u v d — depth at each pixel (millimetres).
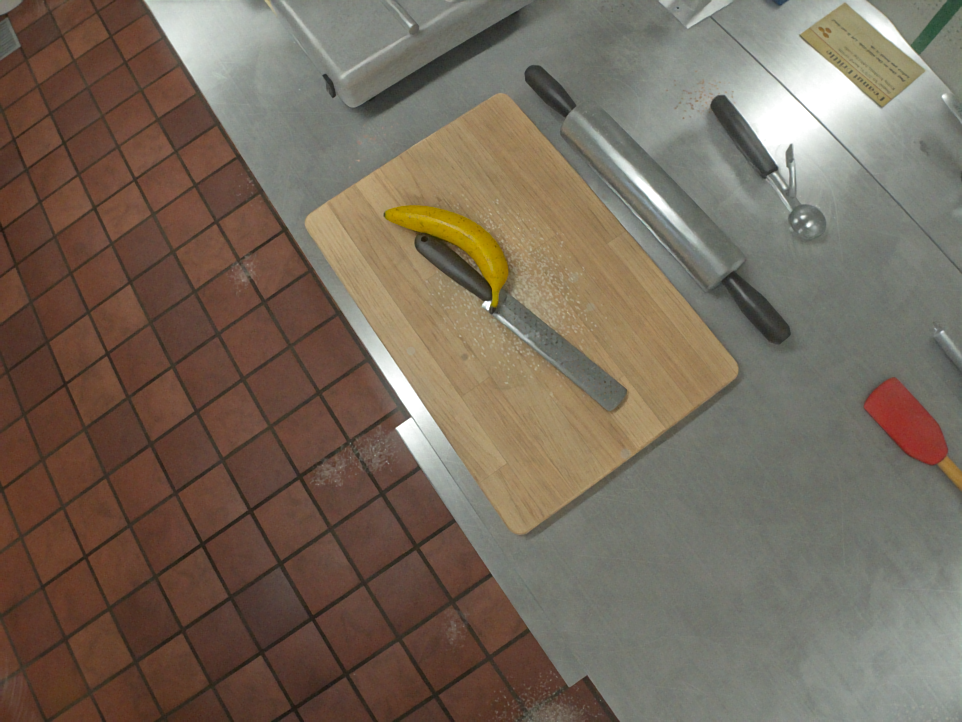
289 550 1551
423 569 1514
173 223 1827
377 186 750
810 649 601
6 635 1545
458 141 757
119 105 1972
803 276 704
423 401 677
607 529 650
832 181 732
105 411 1689
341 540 1547
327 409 1640
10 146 1973
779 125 757
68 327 1770
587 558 644
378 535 1544
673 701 600
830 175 734
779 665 600
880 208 718
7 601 1569
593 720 1391
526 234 717
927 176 724
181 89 1962
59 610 1553
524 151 746
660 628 620
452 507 718
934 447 629
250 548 1559
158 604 1539
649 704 601
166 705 1470
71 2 2129
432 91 809
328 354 1677
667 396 657
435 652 1460
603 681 611
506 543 655
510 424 663
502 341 687
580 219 717
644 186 688
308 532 1559
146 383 1702
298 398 1652
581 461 647
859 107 756
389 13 746
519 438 658
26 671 1516
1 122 2006
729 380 656
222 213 1821
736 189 739
